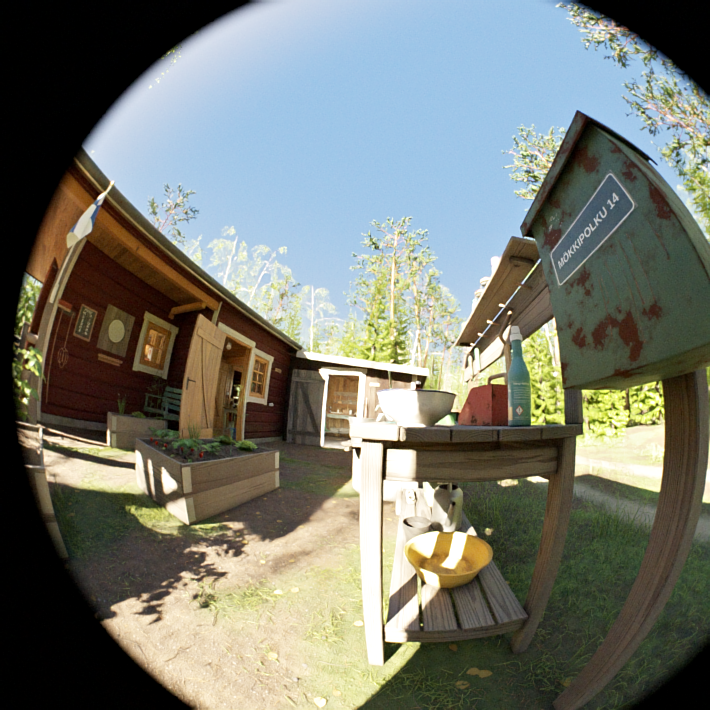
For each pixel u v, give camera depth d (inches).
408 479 18.07
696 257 2.88
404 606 17.66
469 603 17.81
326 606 21.81
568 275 11.45
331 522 55.35
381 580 15.89
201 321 92.58
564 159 7.88
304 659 9.87
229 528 35.78
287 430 200.90
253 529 39.87
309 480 93.95
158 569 10.65
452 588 21.31
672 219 3.37
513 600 16.97
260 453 66.26
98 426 37.72
